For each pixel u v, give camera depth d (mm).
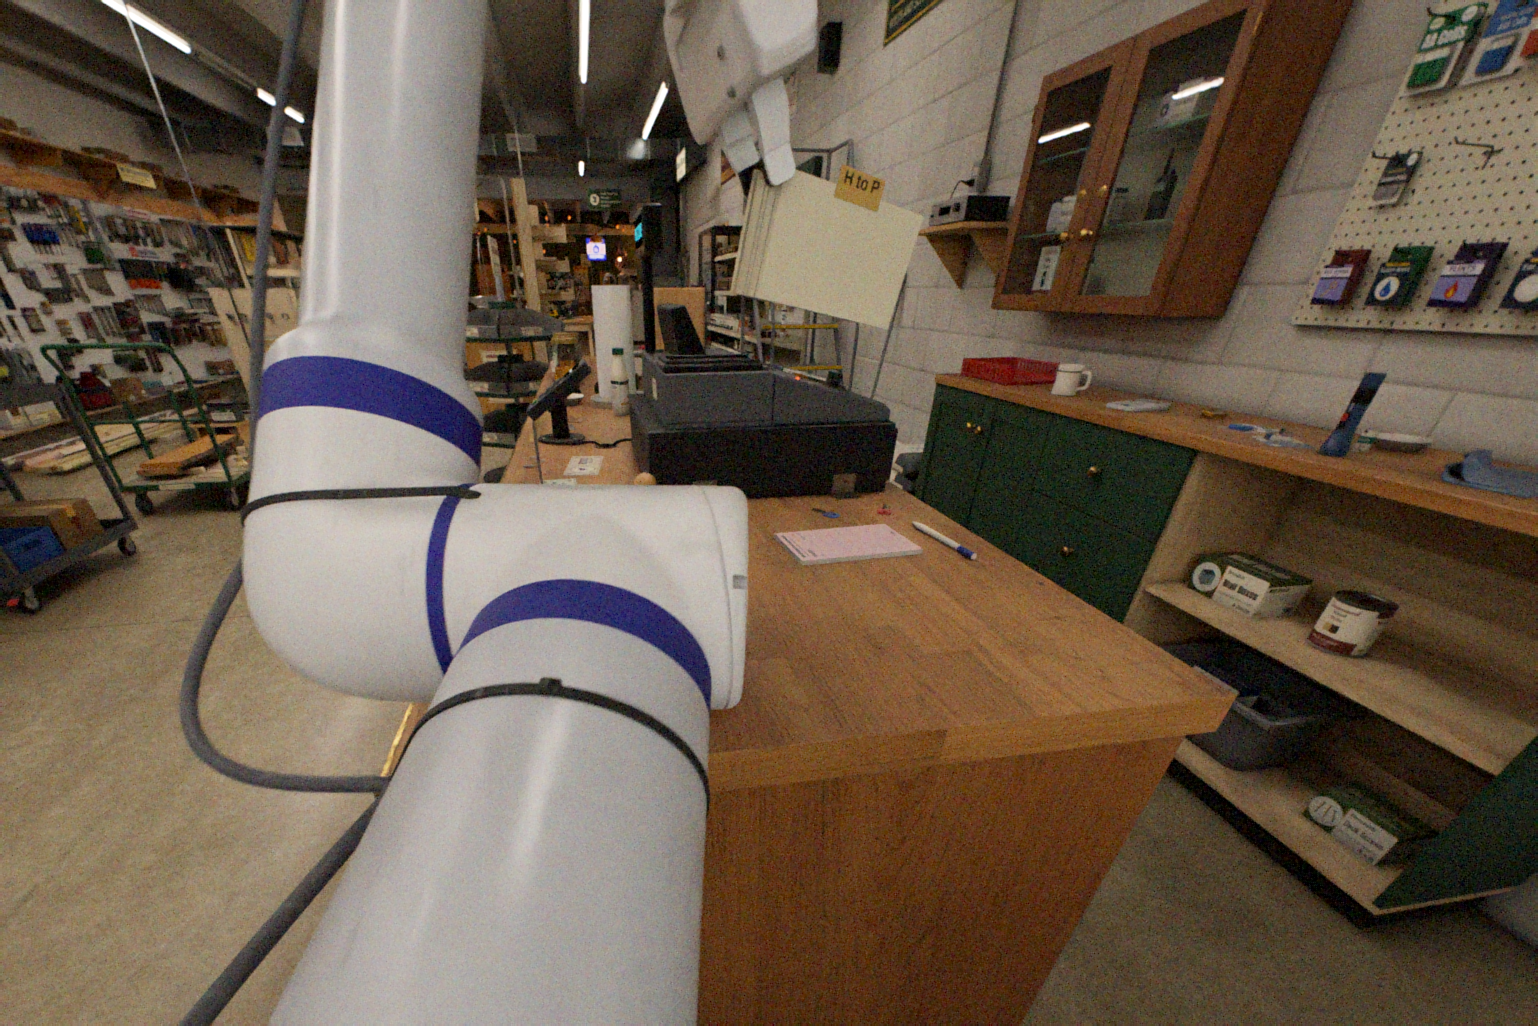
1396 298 1366
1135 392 2124
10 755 1871
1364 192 1441
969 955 681
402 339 308
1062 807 559
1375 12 1412
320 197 315
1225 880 1457
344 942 145
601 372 1742
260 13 4595
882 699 510
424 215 325
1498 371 1274
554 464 1204
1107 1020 1180
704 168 8455
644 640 230
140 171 6662
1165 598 1692
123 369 6611
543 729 185
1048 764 522
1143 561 1718
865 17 3716
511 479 1110
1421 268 1333
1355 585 1543
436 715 205
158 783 1762
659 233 961
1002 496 2303
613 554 259
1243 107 1527
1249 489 1629
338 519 281
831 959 637
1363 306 1463
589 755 183
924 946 654
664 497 288
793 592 691
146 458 5218
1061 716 491
